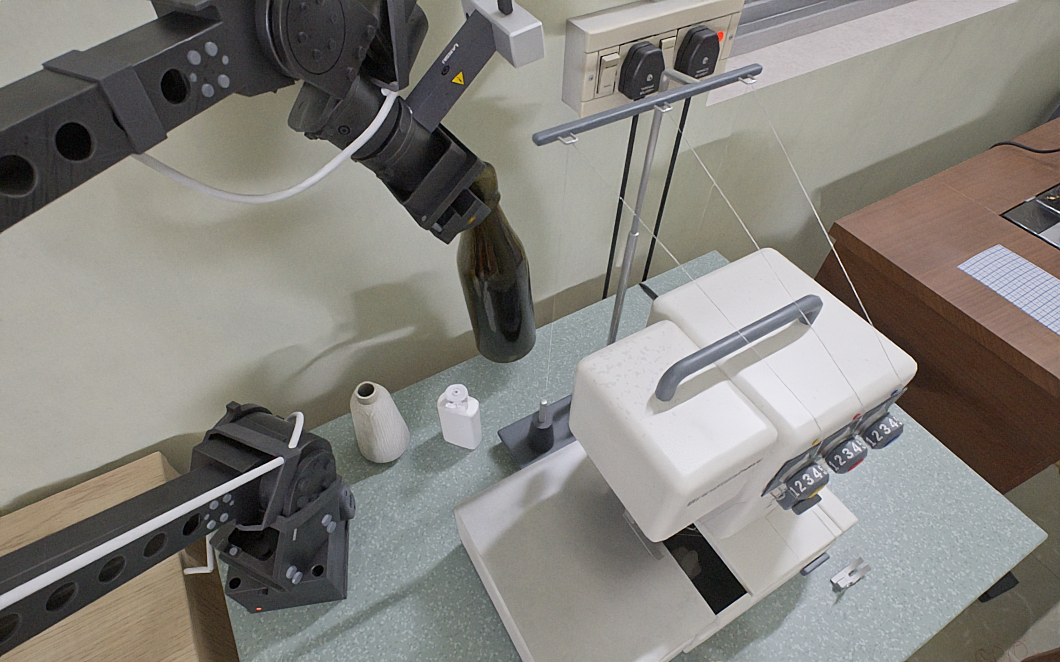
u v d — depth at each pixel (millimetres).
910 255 832
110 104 243
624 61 557
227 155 471
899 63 890
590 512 498
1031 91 1232
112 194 447
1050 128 1049
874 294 875
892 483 615
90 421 583
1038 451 752
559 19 539
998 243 848
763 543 483
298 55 309
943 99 1049
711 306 416
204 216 496
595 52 535
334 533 532
